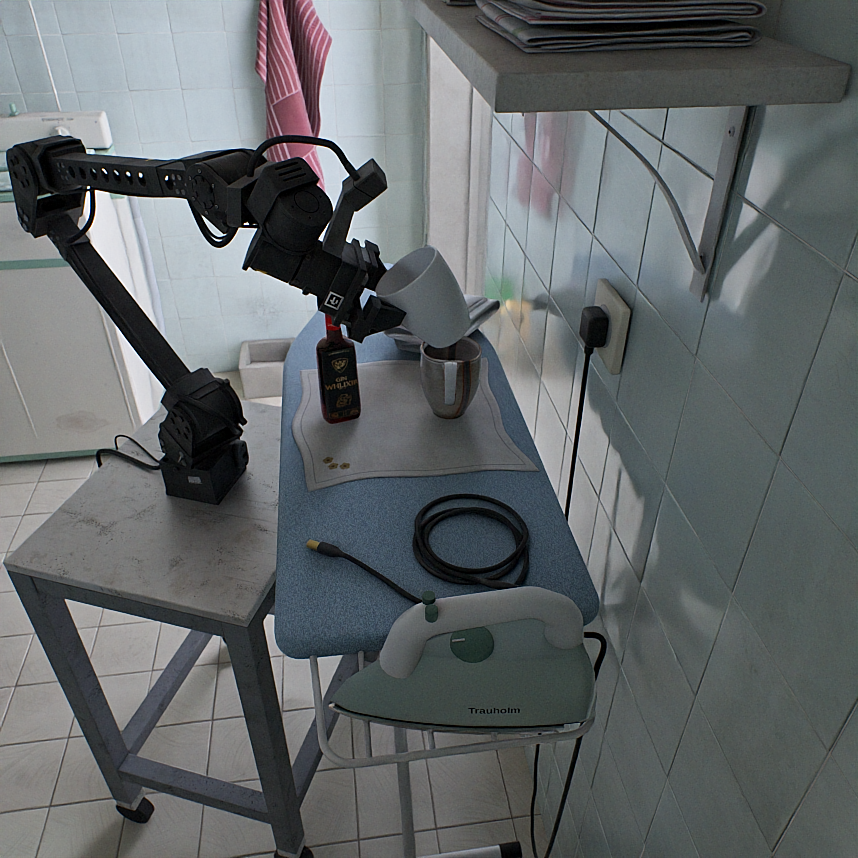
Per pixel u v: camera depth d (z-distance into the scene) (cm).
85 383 223.4
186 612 100.0
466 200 245.0
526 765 158.4
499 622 67.9
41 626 112.6
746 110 56.8
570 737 71.9
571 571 86.5
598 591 103.0
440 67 220.5
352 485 98.6
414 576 85.7
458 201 244.8
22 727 164.9
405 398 115.2
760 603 61.8
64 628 114.7
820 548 53.3
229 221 76.8
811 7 49.6
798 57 47.0
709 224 63.5
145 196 97.4
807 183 51.5
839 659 52.2
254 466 122.9
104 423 232.3
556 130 105.0
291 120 226.3
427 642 71.3
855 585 49.9
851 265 47.8
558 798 134.6
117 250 221.4
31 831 146.8
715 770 72.4
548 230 112.7
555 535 91.3
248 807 129.9
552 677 69.4
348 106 236.5
